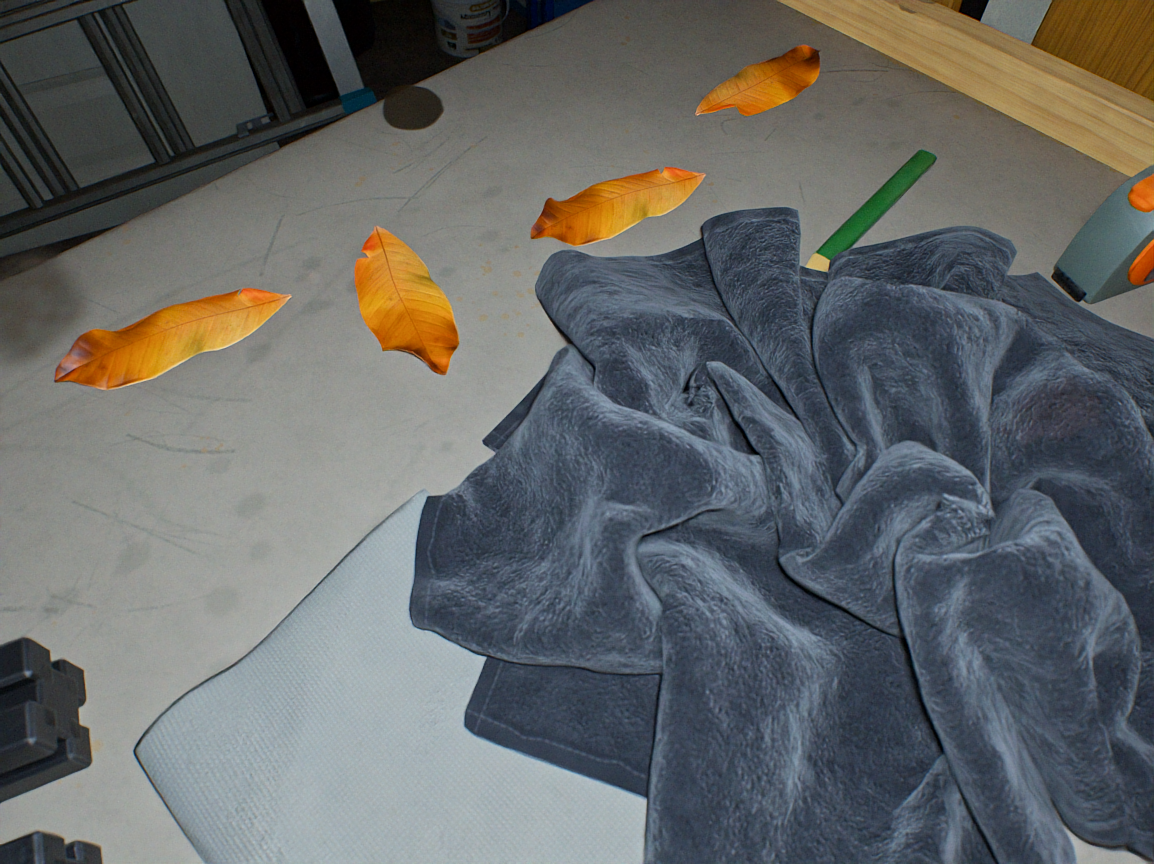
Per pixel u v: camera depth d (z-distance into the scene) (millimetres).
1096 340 365
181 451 360
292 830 255
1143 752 253
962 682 254
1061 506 301
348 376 385
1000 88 505
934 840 250
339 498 346
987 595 253
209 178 1846
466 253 434
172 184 1821
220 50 1709
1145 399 344
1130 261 389
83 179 1744
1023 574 247
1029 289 405
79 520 339
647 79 531
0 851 231
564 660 283
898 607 264
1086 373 289
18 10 1426
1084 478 290
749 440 320
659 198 455
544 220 440
